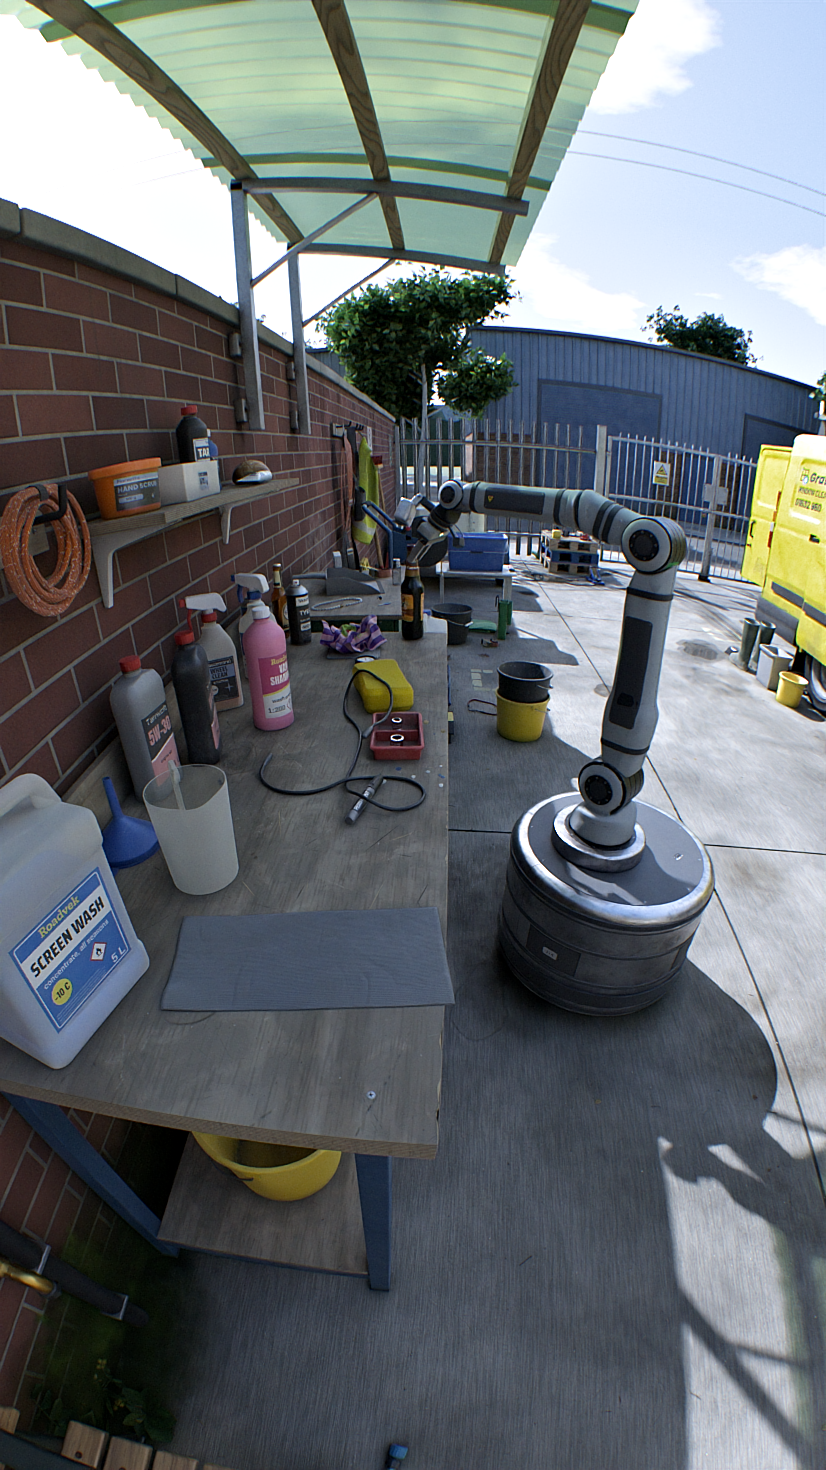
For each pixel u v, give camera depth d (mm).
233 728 1234
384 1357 1005
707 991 1675
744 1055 1482
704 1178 1229
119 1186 945
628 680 1208
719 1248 1087
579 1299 1059
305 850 888
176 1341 1030
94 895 602
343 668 1479
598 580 5972
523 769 2736
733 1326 938
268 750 1144
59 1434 713
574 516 1094
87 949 608
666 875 1434
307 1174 1033
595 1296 1058
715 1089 1415
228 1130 567
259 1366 994
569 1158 1326
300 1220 1110
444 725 1192
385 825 927
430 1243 1197
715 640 4494
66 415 704
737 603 5809
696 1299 1007
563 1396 900
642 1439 794
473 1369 970
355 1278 1144
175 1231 1090
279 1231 1092
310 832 923
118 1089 586
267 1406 926
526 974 1642
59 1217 857
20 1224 750
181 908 803
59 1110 779
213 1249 1062
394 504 6736
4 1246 654
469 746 2928
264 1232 1091
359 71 394
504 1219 1226
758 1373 839
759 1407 778
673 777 2657
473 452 6286
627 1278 1077
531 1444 830
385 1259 929
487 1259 1157
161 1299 1103
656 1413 831
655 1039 1564
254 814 971
